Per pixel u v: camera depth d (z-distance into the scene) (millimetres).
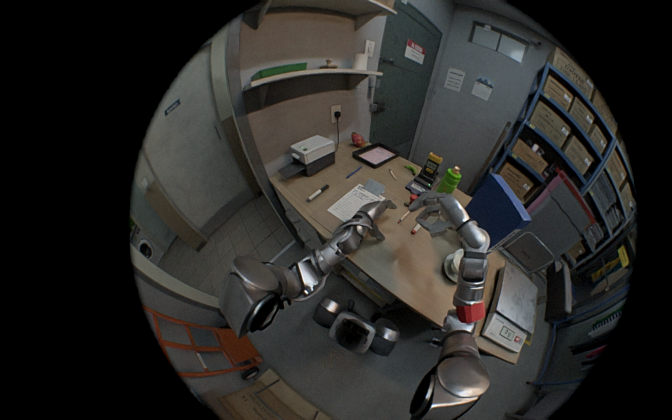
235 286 93
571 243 279
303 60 338
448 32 602
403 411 533
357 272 760
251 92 282
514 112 924
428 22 424
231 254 1037
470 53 715
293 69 265
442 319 385
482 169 1571
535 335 873
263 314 119
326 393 577
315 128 698
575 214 252
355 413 492
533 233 414
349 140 958
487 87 931
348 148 881
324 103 622
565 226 284
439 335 973
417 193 678
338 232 351
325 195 611
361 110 868
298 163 646
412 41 585
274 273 174
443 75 1122
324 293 1070
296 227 953
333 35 299
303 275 278
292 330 837
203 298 444
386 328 435
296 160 639
